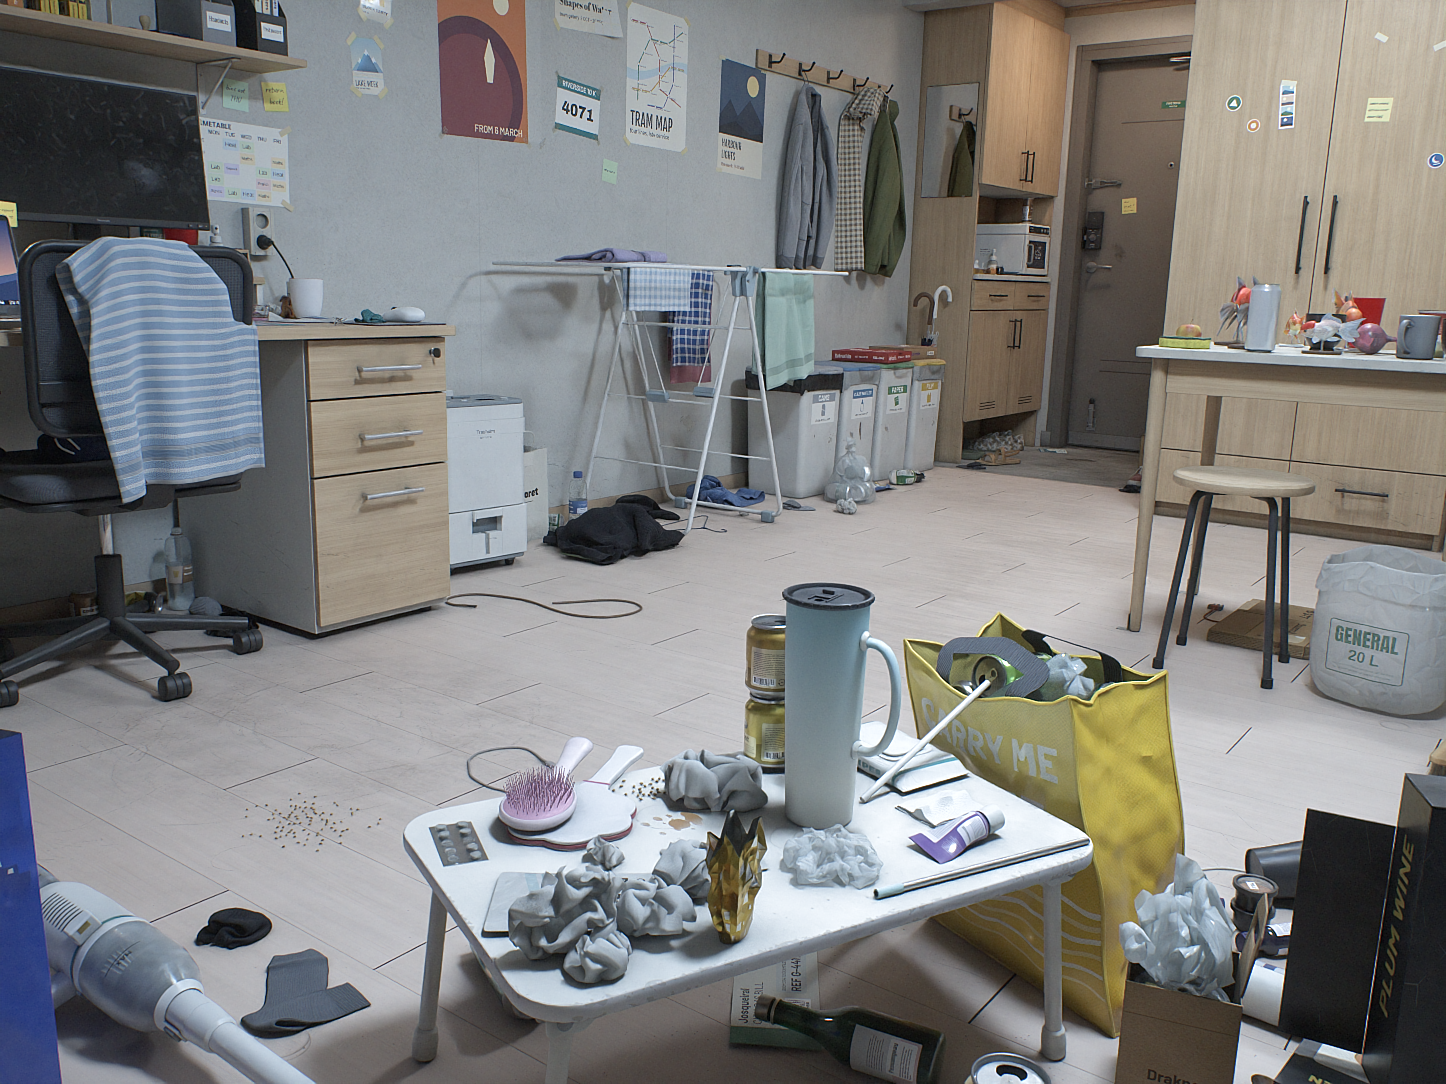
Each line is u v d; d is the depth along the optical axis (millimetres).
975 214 5842
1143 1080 1264
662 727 2367
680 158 4569
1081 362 6751
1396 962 1042
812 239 5227
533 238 4033
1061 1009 1363
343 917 1640
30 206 2636
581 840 1261
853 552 3961
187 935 1586
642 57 4322
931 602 3357
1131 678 1531
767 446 4966
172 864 1773
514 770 2143
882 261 5668
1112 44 6275
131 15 2898
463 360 3869
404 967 1525
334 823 1915
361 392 2833
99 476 2340
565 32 4014
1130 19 6212
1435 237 4038
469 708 2444
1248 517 4577
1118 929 1417
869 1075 1339
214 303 2384
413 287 3672
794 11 5008
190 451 2367
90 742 2220
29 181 2631
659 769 1476
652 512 4411
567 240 4160
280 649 2794
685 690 2584
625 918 1079
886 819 1353
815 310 5460
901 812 1372
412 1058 1348
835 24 5259
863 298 5777
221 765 2132
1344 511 4330
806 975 1527
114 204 2786
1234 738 2385
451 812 1343
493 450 3510
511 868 1219
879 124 5556
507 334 4003
